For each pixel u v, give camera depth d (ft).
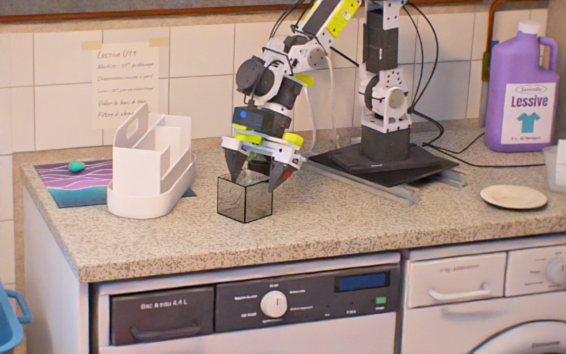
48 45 9.638
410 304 8.917
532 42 10.065
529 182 9.647
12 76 9.618
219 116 10.257
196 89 10.126
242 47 10.149
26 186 9.427
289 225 8.694
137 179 8.718
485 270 9.036
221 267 8.294
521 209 9.126
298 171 9.684
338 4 8.851
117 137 8.727
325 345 8.802
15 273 10.099
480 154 10.201
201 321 8.420
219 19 10.032
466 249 8.940
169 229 8.553
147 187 8.721
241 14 10.079
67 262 8.356
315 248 8.477
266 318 8.573
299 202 9.094
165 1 9.847
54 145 9.882
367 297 8.783
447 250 8.891
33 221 9.367
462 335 9.152
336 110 10.580
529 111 10.172
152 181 8.702
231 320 8.491
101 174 9.449
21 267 10.100
